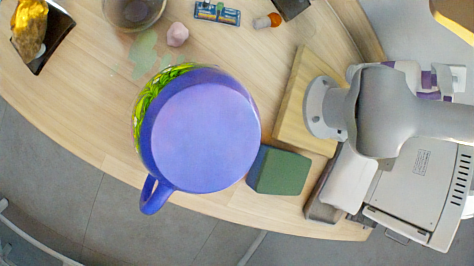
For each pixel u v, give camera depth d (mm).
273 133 252
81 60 133
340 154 318
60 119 130
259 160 232
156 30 166
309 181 318
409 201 305
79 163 770
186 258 1182
